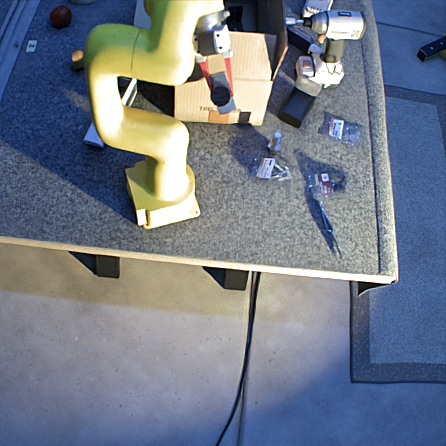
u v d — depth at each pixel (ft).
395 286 6.494
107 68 2.488
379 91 4.499
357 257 3.763
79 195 3.771
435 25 8.824
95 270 6.242
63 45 4.392
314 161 4.091
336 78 4.334
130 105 4.163
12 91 4.130
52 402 5.509
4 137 3.929
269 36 3.465
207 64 3.316
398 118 7.702
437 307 6.417
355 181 4.047
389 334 6.207
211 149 4.048
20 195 3.725
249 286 6.341
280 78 4.435
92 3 4.654
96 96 2.697
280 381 5.868
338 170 4.076
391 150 7.421
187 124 4.131
